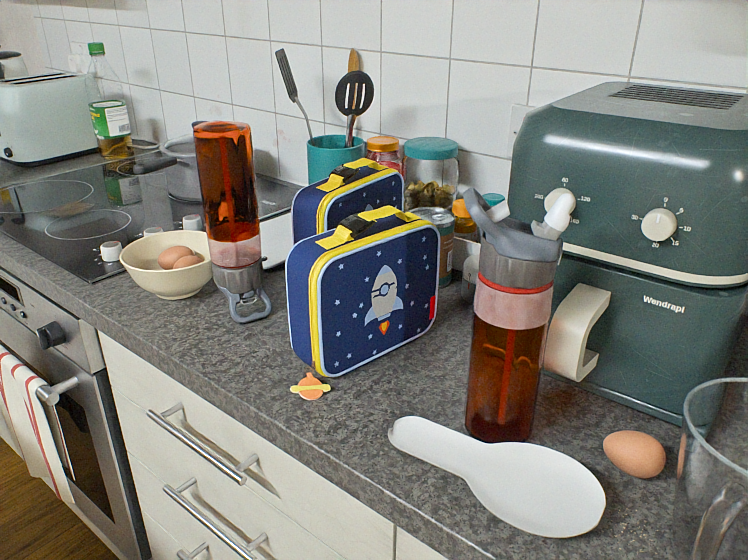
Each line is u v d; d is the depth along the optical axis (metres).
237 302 0.847
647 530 0.537
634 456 0.572
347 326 0.710
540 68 0.940
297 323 0.709
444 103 1.072
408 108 1.125
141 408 0.973
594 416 0.672
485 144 1.049
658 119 0.580
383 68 1.129
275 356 0.777
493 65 0.988
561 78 0.925
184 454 0.924
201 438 0.863
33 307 1.062
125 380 0.971
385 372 0.746
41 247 1.064
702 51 0.795
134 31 1.595
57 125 1.516
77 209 1.225
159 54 1.561
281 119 1.355
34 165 1.507
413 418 0.650
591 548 0.520
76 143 1.567
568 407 0.686
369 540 0.673
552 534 0.518
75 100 1.537
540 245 0.536
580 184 0.607
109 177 1.417
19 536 1.621
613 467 0.604
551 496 0.561
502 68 0.980
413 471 0.600
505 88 0.989
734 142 0.533
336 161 1.135
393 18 1.077
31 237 1.103
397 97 1.132
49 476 1.199
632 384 0.652
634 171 0.572
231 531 0.912
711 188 0.538
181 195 1.270
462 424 0.661
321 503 0.712
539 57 0.935
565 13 0.888
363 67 1.158
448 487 0.581
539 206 0.643
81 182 1.384
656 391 0.638
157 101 1.642
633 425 0.659
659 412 0.649
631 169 0.573
